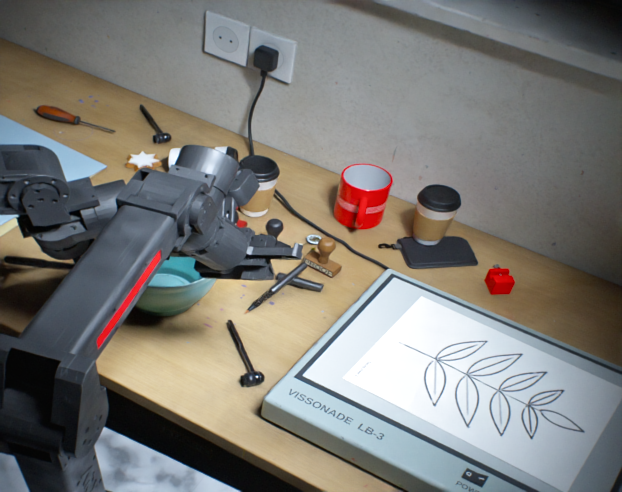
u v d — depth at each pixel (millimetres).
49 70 1708
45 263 1291
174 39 1557
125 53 1641
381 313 1229
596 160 1294
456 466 1050
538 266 1422
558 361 1195
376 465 1065
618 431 1116
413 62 1341
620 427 1121
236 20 1455
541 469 1057
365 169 1439
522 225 1436
